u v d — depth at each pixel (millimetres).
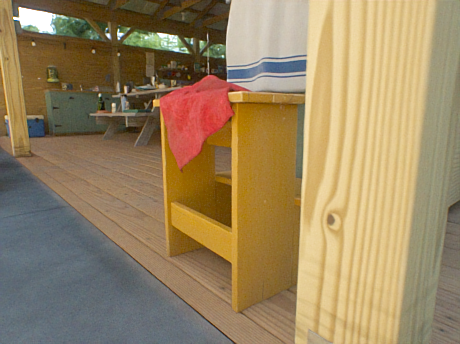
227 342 576
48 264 878
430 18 282
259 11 872
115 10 7279
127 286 766
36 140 5146
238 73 972
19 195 1631
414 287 358
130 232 1123
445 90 330
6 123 5565
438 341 577
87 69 6675
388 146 323
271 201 672
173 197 900
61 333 600
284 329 612
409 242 324
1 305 689
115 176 2133
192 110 676
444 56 313
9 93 2967
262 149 634
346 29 342
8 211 1360
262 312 665
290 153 686
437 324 624
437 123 328
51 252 954
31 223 1210
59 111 6024
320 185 394
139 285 770
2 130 5857
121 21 6957
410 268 338
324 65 368
